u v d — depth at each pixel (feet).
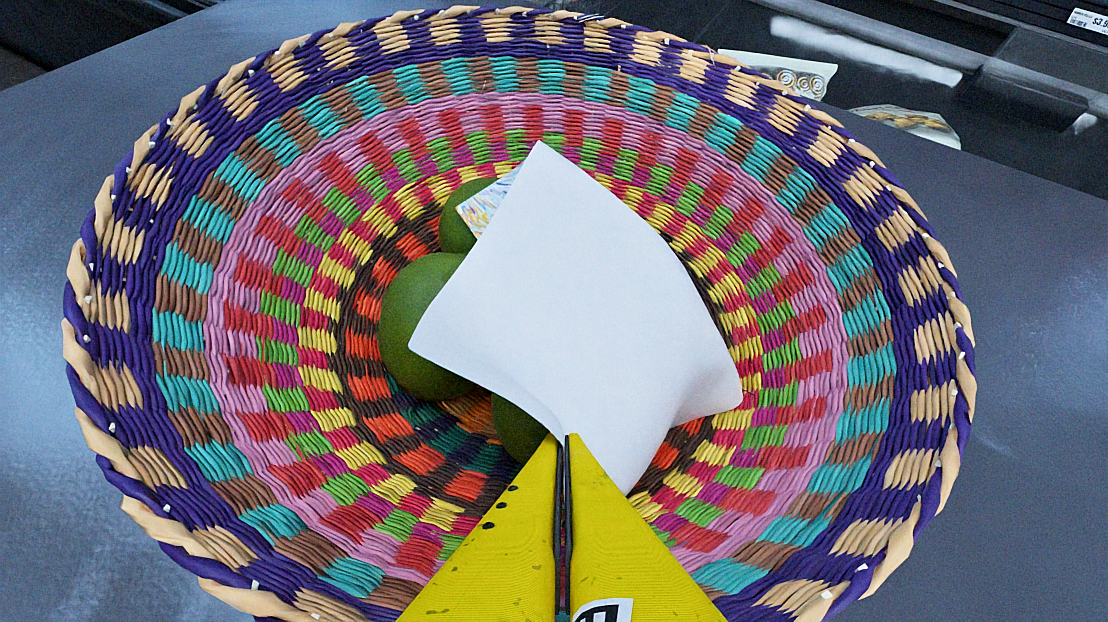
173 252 0.569
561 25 0.884
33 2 4.538
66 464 0.681
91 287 0.461
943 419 0.485
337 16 1.482
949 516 0.777
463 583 0.258
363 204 0.851
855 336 0.663
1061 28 3.143
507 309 0.627
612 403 0.604
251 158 0.696
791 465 0.591
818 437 0.597
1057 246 1.212
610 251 0.667
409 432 0.720
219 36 1.348
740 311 0.840
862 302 0.677
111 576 0.612
